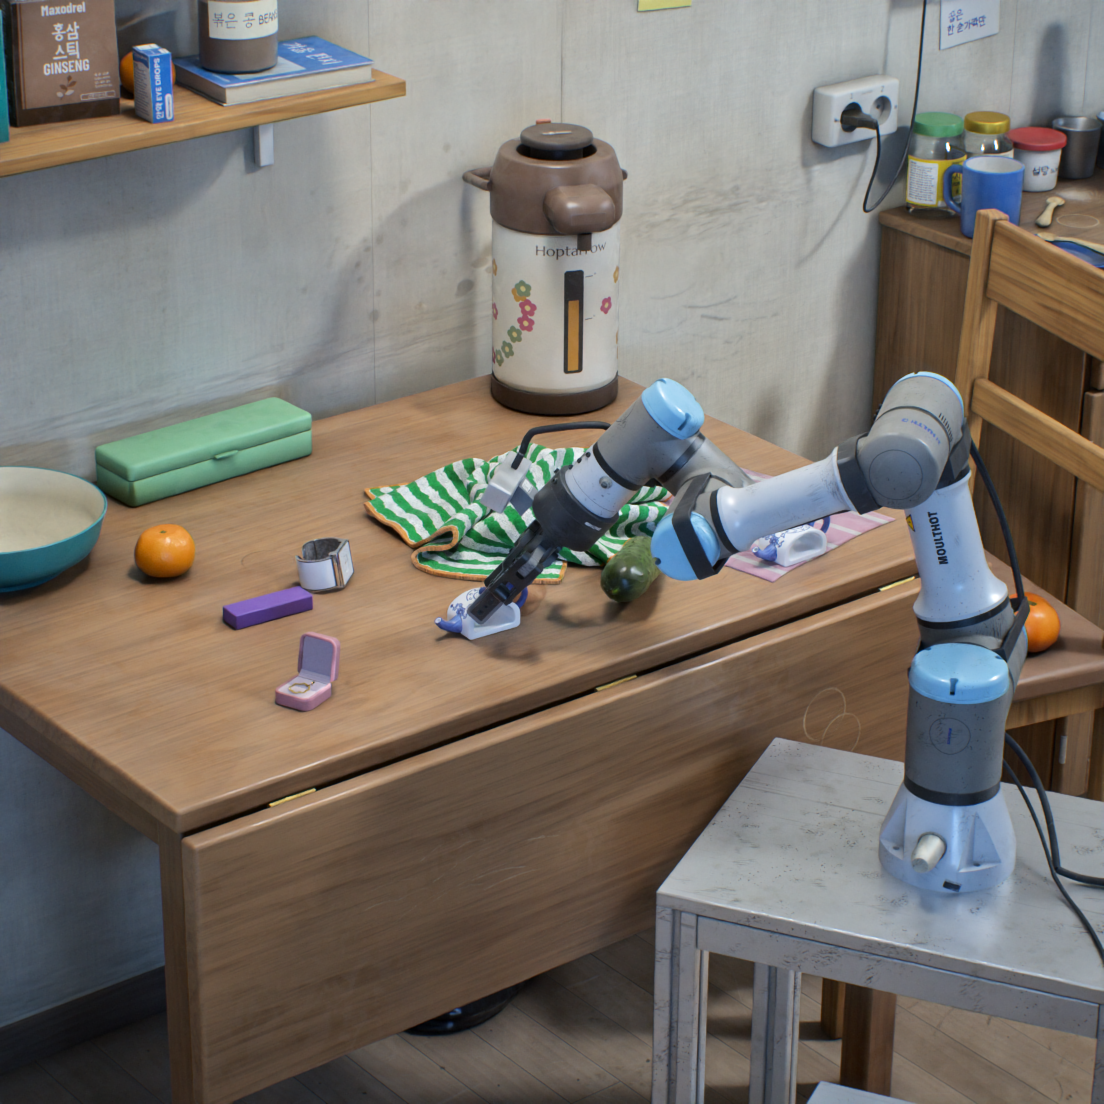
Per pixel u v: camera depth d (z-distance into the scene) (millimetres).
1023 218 4034
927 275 4026
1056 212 4058
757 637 3087
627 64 3713
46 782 3520
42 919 3583
